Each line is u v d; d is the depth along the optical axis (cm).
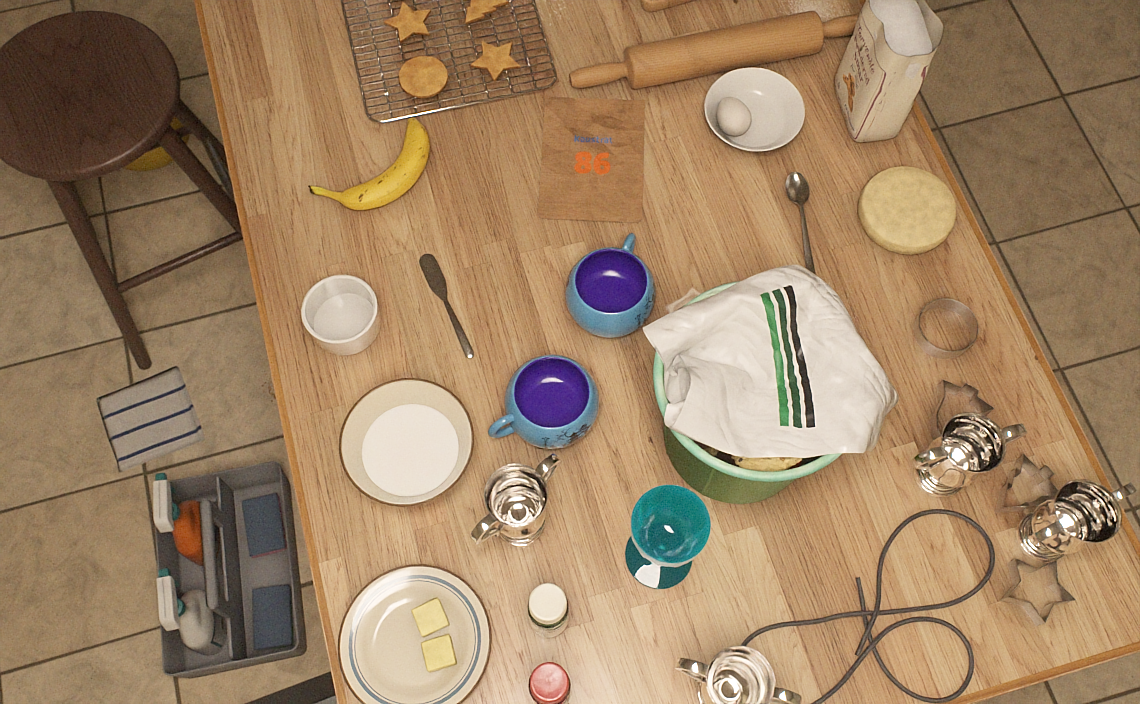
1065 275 240.6
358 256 138.6
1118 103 258.1
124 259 240.6
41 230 243.3
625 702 117.9
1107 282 240.0
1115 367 232.4
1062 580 123.3
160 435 224.7
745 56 146.1
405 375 132.3
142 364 228.5
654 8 153.0
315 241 139.4
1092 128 255.4
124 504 219.3
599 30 152.5
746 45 145.5
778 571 123.4
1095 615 121.9
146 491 220.5
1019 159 252.1
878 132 142.9
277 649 208.0
